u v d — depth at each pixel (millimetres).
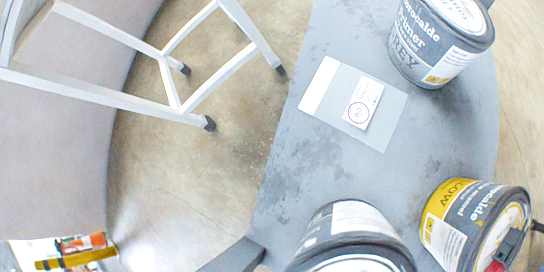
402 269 100
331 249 126
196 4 912
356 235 125
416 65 193
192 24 588
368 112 244
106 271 1277
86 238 979
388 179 238
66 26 469
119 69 1045
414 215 213
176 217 760
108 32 376
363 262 115
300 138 294
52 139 605
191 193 735
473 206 101
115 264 1101
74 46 604
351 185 258
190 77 812
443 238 128
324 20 299
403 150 234
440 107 212
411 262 98
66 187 735
